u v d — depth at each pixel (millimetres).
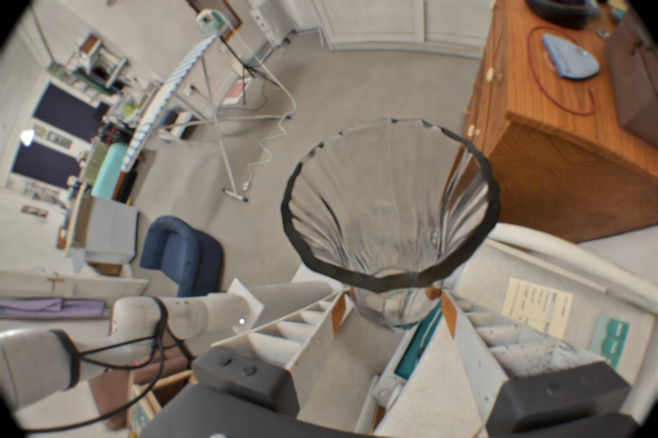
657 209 123
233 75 2076
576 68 154
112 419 682
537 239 154
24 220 1540
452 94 1107
